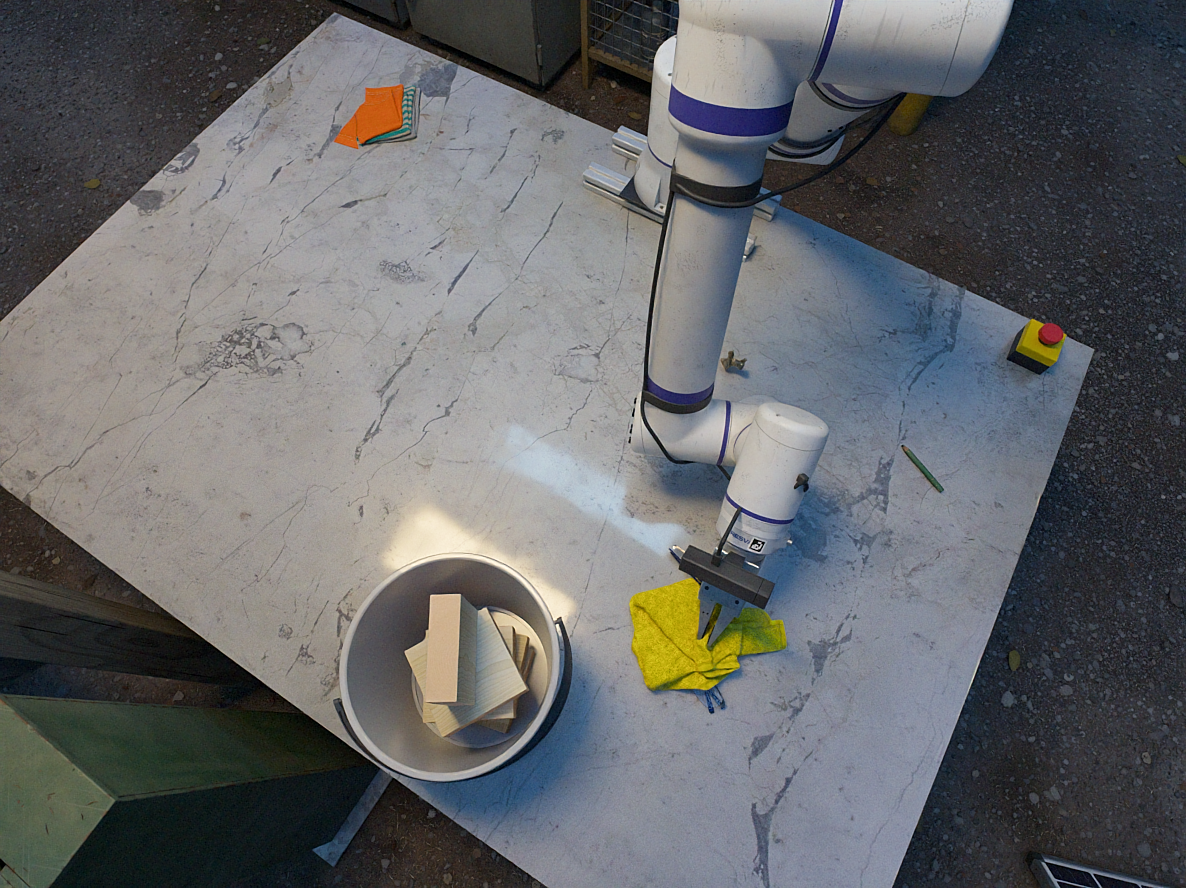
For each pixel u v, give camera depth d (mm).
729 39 611
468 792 1014
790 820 996
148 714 1053
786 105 669
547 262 1378
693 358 892
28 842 722
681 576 1135
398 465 1214
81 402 1268
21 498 1196
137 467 1217
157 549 1159
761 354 1293
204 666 1540
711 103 655
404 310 1338
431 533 1166
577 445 1226
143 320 1336
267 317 1335
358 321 1329
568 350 1300
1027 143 2542
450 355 1298
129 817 799
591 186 1434
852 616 1107
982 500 1180
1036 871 1594
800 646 1090
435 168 1476
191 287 1364
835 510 1176
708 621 1034
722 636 1048
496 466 1212
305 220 1426
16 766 751
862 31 587
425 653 940
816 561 1142
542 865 977
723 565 902
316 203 1443
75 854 720
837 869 971
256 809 1139
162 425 1248
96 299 1356
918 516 1170
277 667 1084
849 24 585
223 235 1413
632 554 1150
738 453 947
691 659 1041
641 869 974
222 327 1327
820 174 768
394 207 1436
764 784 1014
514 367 1287
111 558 1153
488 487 1197
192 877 1045
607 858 979
